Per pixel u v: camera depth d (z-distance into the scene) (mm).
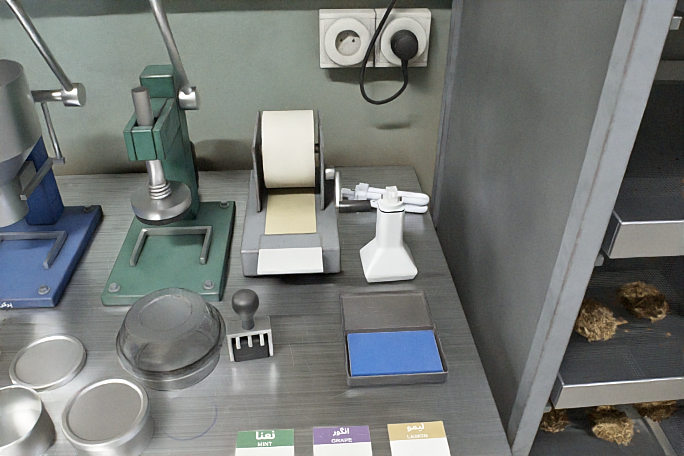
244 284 738
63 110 922
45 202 798
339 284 739
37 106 915
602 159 425
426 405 580
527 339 613
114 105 924
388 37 848
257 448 536
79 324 673
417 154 1013
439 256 790
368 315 687
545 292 562
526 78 592
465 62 817
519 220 627
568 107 498
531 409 598
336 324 678
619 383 616
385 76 926
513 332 656
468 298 843
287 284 738
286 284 738
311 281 744
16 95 616
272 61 900
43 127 937
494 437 548
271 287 733
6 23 836
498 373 713
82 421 512
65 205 895
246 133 969
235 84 918
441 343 632
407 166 1006
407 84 869
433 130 988
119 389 544
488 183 732
